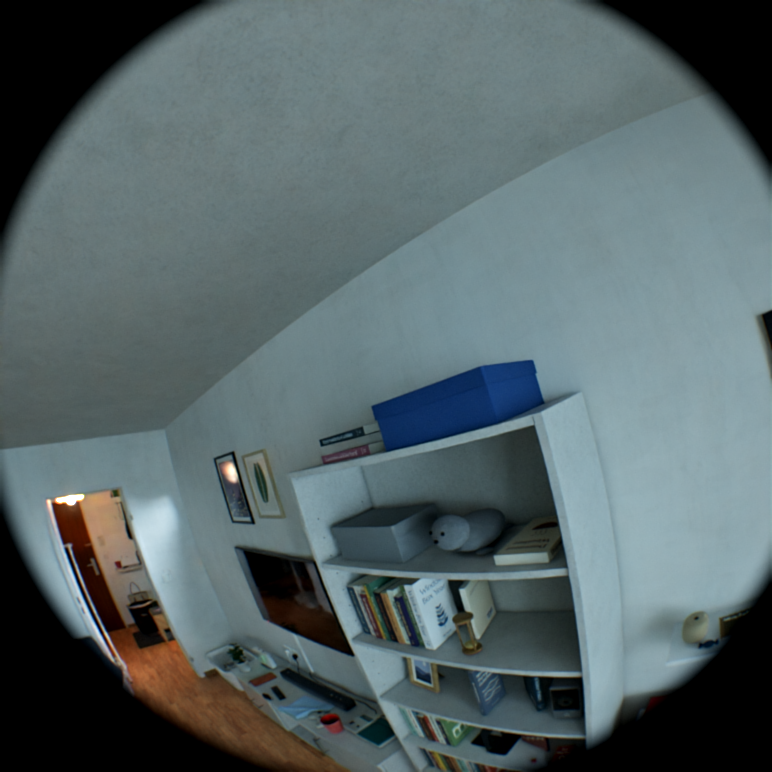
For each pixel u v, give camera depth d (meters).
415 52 0.444
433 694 0.939
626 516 0.785
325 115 0.550
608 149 0.733
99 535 3.634
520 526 0.928
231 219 0.761
